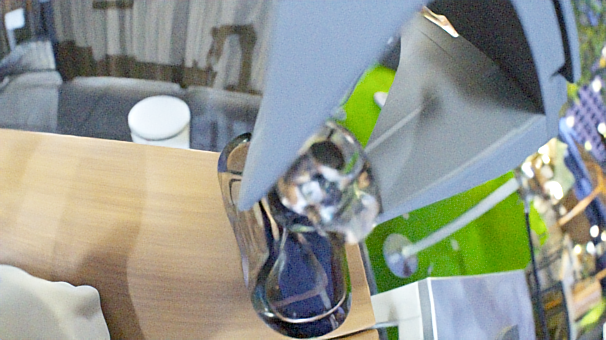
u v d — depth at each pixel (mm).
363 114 2356
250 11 1198
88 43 1067
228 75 1566
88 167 96
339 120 2033
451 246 1532
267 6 1184
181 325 72
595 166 1329
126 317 65
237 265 98
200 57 1410
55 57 1023
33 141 86
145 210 97
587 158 1533
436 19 5873
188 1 1069
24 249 55
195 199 111
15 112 866
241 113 1651
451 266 1407
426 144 61
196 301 81
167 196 106
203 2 1095
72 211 79
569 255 1309
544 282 1855
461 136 51
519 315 159
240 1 1146
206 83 1592
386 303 196
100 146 106
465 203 2067
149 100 839
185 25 1196
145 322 67
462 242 1622
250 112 1692
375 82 3285
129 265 79
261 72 1585
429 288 154
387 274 1202
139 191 101
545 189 2507
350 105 2379
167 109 835
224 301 85
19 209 62
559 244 3725
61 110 1075
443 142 56
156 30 1171
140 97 1411
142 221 93
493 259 1663
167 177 112
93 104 1217
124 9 980
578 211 4303
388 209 66
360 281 112
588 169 1604
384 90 3186
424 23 74
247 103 1762
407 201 61
